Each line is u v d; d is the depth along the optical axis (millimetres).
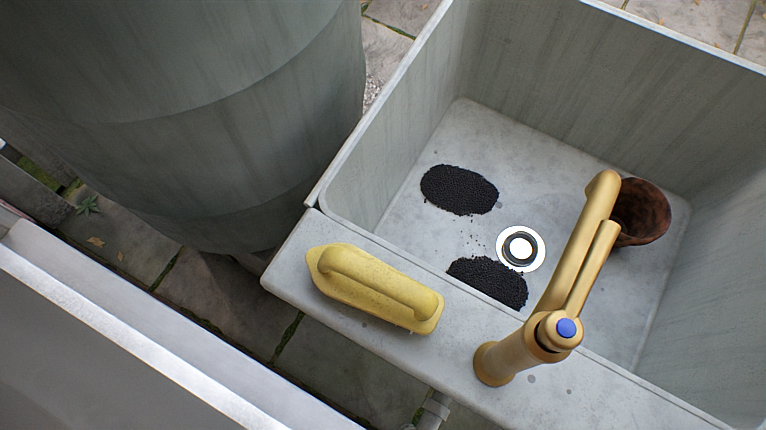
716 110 776
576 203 958
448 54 853
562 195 964
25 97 536
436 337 556
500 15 837
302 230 603
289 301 577
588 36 785
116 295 605
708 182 897
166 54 498
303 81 654
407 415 1325
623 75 810
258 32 536
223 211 814
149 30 470
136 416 338
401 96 728
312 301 570
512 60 901
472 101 1041
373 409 1330
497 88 977
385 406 1333
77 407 285
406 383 1356
